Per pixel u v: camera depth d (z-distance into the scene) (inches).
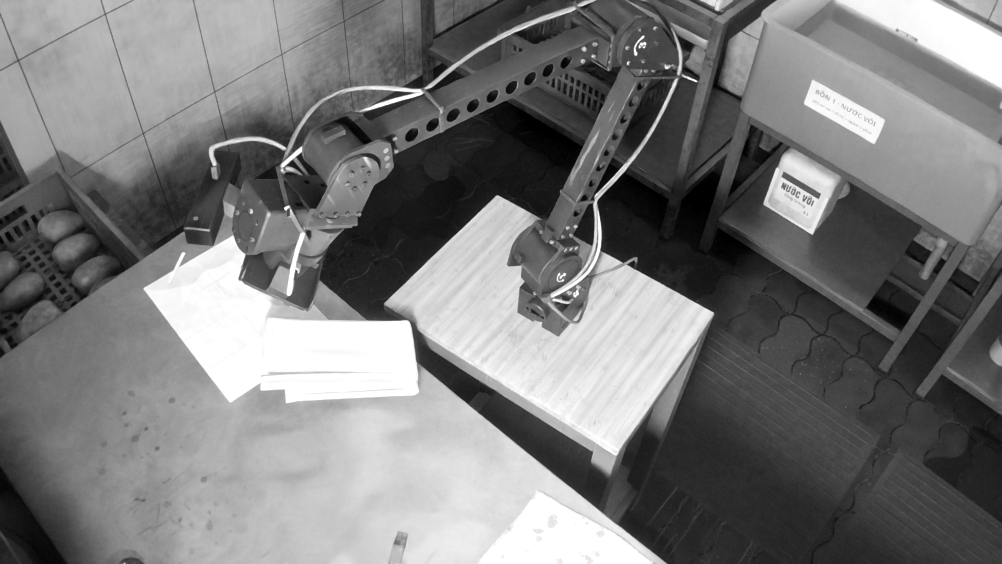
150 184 93.34
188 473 46.36
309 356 48.72
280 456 47.40
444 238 100.94
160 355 51.46
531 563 43.85
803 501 79.84
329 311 54.20
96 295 54.30
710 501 79.90
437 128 36.25
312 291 38.07
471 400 80.50
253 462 47.06
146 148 89.97
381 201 104.57
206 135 96.01
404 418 49.37
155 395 49.57
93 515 44.25
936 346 92.78
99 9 75.47
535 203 105.19
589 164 46.40
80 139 82.23
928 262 95.55
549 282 49.49
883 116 72.03
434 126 36.67
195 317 53.44
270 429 48.50
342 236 100.63
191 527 44.25
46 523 43.69
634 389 51.93
